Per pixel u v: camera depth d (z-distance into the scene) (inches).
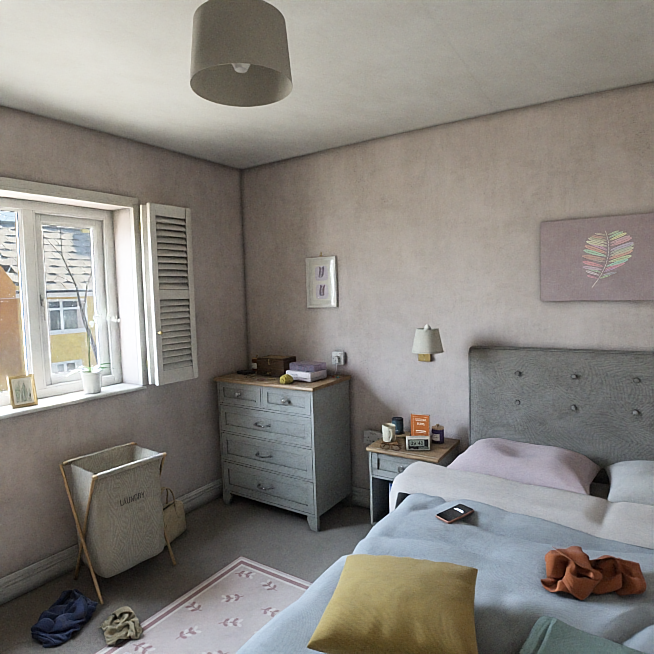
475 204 105.41
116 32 65.00
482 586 55.30
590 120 91.53
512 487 78.29
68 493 91.57
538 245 98.79
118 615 81.93
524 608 49.94
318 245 129.46
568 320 96.64
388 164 116.31
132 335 114.13
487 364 103.29
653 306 88.12
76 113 93.40
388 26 66.44
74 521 100.29
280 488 120.06
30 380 94.94
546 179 96.92
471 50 73.78
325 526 116.82
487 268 105.02
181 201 124.36
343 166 123.35
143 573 97.86
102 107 91.19
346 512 124.03
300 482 115.89
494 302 104.72
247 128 107.09
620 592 51.41
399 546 64.45
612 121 89.45
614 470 83.58
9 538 89.06
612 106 89.22
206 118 99.88
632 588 50.99
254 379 124.24
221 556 104.18
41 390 101.22
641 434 87.88
